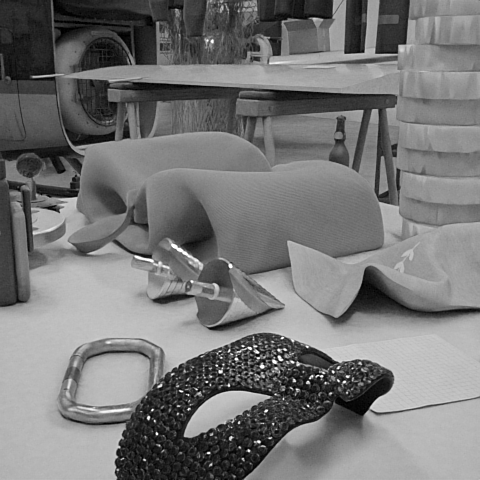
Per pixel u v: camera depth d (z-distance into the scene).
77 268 0.743
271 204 0.734
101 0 3.517
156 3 3.210
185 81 2.182
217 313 0.571
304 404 0.339
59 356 0.525
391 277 0.588
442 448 0.405
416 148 0.801
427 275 0.627
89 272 0.730
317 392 0.342
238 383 0.362
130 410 0.428
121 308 0.626
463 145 0.777
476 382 0.487
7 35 3.495
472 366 0.513
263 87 1.908
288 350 0.395
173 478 0.325
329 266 0.718
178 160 0.974
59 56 3.663
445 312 0.623
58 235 0.753
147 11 3.897
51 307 0.627
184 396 0.353
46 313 0.613
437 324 0.595
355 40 2.989
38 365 0.510
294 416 0.321
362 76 1.819
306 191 0.766
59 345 0.545
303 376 0.349
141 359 0.521
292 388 0.352
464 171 0.799
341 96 2.087
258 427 0.316
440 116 0.788
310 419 0.327
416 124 0.797
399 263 0.675
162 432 0.342
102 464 0.387
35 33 3.459
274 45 14.159
